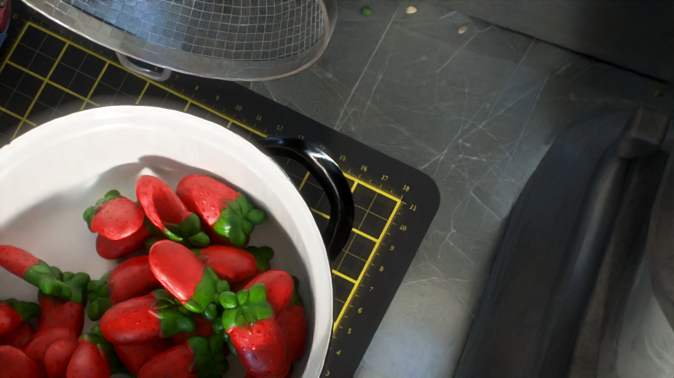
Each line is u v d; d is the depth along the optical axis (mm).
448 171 913
